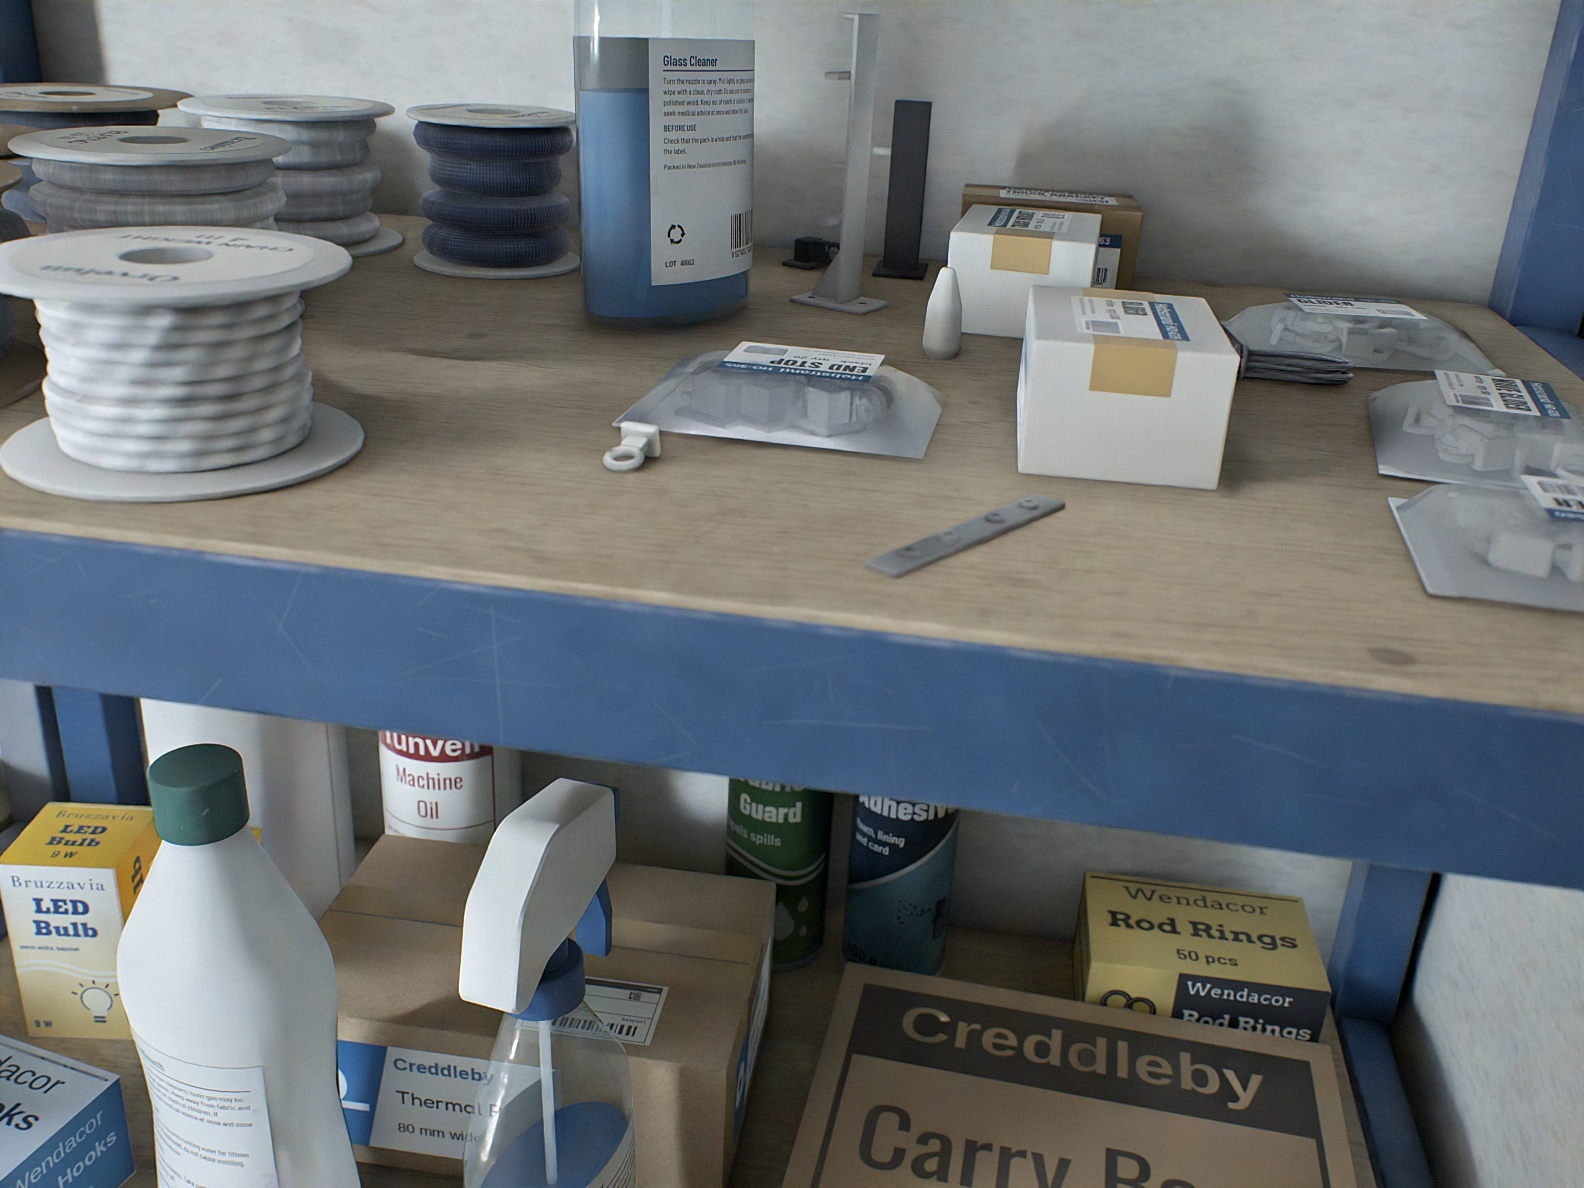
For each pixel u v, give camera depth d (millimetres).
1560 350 661
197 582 369
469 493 407
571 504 403
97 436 397
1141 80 731
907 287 703
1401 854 341
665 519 396
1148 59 727
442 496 404
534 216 672
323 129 680
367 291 635
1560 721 322
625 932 761
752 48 594
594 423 474
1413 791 334
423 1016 694
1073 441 441
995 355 586
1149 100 734
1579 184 680
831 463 448
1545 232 690
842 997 799
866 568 371
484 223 666
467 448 443
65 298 365
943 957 888
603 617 353
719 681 354
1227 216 749
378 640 366
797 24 749
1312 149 730
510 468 428
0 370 485
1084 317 459
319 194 690
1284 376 562
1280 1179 693
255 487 397
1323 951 906
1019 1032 780
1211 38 718
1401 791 334
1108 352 429
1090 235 611
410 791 854
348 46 793
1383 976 861
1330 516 426
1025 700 342
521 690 365
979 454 464
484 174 661
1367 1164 762
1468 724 325
